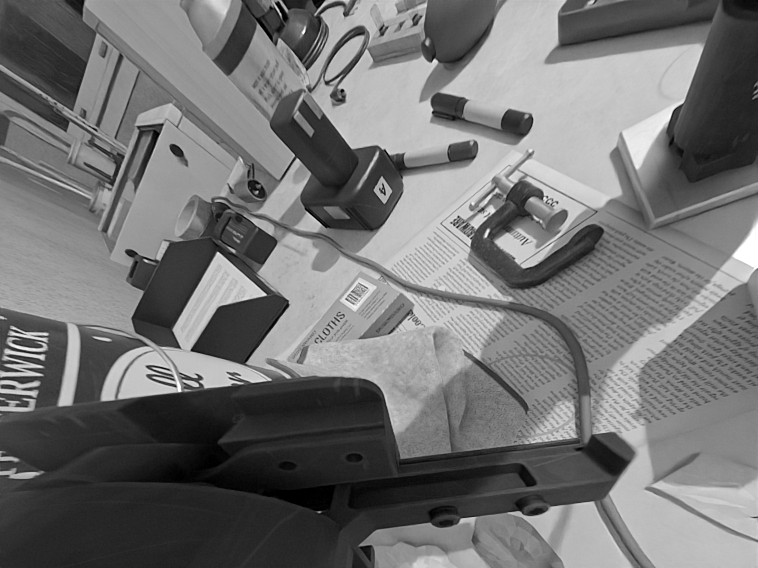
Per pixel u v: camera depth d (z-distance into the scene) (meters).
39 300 0.426
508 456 0.060
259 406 0.051
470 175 0.216
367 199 0.234
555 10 0.199
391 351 0.191
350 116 0.320
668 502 0.127
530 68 0.203
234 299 0.388
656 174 0.143
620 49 0.171
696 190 0.133
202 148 0.522
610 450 0.050
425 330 0.176
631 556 0.131
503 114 0.195
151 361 0.158
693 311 0.133
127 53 0.295
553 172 0.181
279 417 0.051
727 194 0.127
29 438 0.051
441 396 0.167
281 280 0.345
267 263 0.371
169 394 0.059
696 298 0.133
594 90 0.175
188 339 0.457
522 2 0.216
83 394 0.126
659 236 0.145
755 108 0.105
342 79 0.341
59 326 0.140
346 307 0.234
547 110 0.190
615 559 0.134
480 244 0.190
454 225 0.217
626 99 0.164
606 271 0.156
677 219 0.140
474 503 0.051
